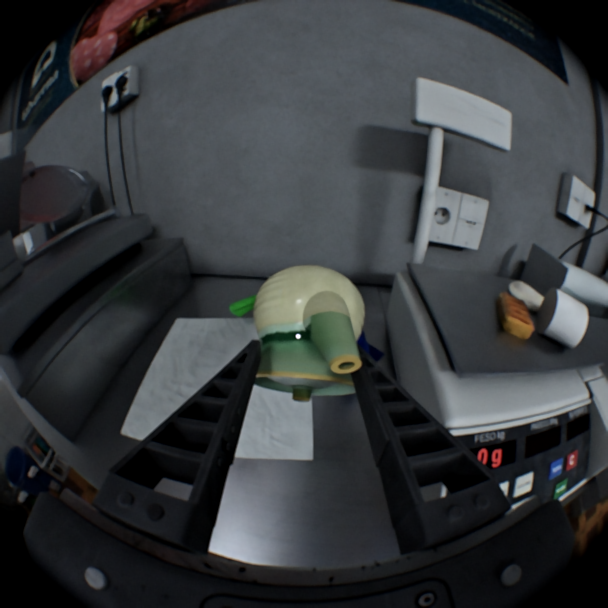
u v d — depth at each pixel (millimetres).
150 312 408
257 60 292
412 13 157
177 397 294
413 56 242
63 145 369
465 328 222
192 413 73
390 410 77
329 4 179
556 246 392
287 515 178
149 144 413
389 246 512
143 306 385
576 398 133
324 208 484
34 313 183
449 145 350
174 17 171
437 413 178
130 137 396
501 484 116
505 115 180
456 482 51
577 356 161
